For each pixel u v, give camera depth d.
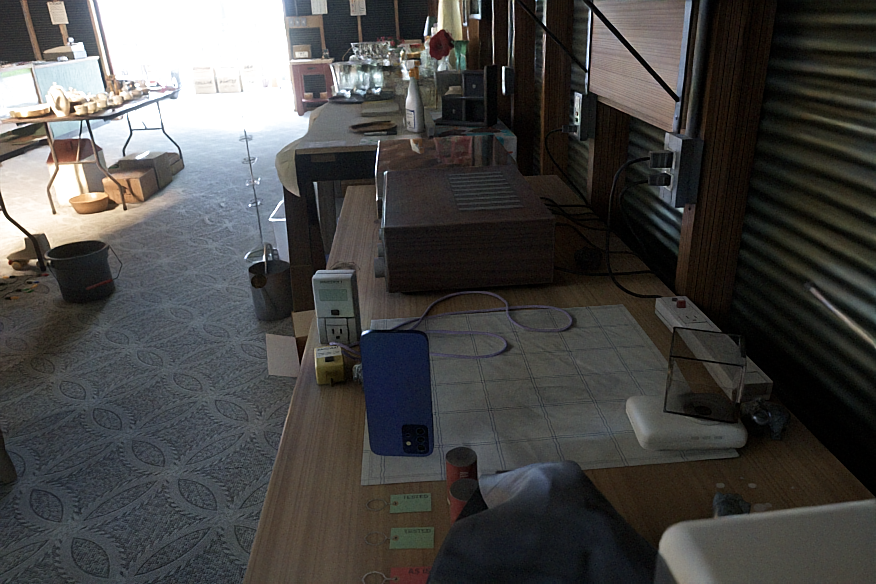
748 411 0.780
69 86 8.385
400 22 9.510
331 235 3.586
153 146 7.590
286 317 3.142
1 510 1.971
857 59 0.831
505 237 1.158
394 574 0.609
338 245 1.480
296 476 0.745
